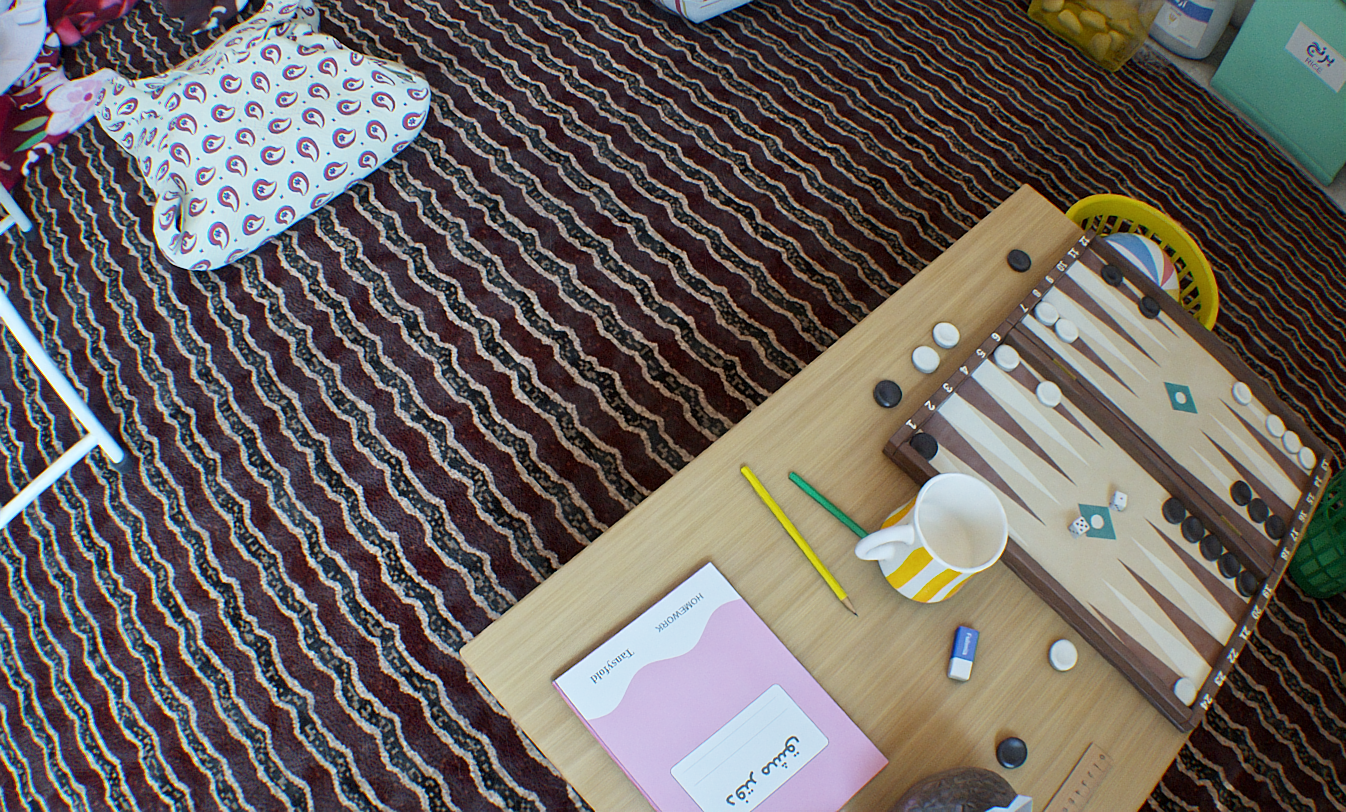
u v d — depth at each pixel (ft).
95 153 4.387
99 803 2.741
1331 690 3.299
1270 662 3.367
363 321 3.904
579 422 3.733
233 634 3.167
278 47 3.946
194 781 2.859
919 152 4.662
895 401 2.703
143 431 3.551
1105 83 5.202
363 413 3.682
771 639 2.323
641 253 4.179
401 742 3.043
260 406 3.660
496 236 4.179
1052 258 3.078
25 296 3.863
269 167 3.829
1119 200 3.972
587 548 2.445
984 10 5.451
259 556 3.335
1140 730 2.261
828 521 2.529
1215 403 2.798
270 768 2.931
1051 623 2.413
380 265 4.060
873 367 2.788
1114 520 2.554
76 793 2.740
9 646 2.984
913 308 2.911
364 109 4.055
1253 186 4.896
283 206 3.972
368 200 4.253
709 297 4.082
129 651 3.070
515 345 3.892
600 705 2.208
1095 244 3.051
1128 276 3.014
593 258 4.148
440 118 4.560
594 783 2.136
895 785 2.175
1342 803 3.022
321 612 3.252
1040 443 2.667
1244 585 2.445
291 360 3.782
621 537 2.465
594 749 2.179
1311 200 4.930
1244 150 5.073
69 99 4.535
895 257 4.280
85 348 3.735
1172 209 4.673
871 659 2.341
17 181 4.242
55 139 4.405
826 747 2.189
